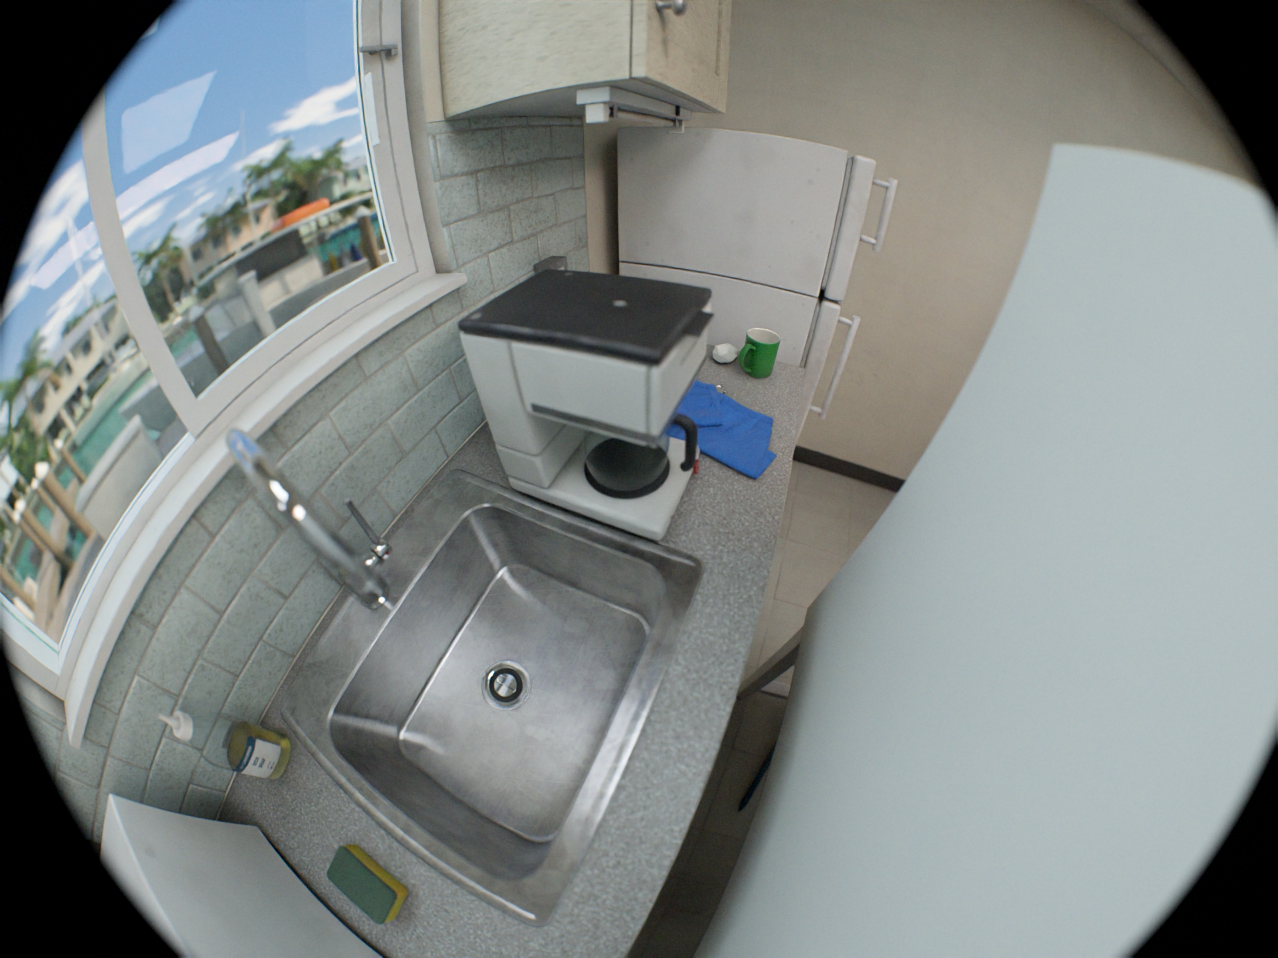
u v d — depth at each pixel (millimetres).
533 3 197
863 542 482
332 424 397
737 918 248
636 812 309
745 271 834
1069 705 83
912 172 833
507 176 520
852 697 334
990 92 461
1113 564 86
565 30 229
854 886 146
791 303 847
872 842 166
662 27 235
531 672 564
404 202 403
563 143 600
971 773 124
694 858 789
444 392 596
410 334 483
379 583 258
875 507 1750
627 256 911
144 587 136
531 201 607
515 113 439
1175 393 53
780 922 181
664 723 381
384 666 432
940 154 734
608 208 870
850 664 377
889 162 847
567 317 370
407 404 524
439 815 315
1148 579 61
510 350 385
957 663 192
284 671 344
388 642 439
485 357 402
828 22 539
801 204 665
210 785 150
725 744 1060
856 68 640
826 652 472
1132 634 62
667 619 469
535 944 180
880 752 231
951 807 122
